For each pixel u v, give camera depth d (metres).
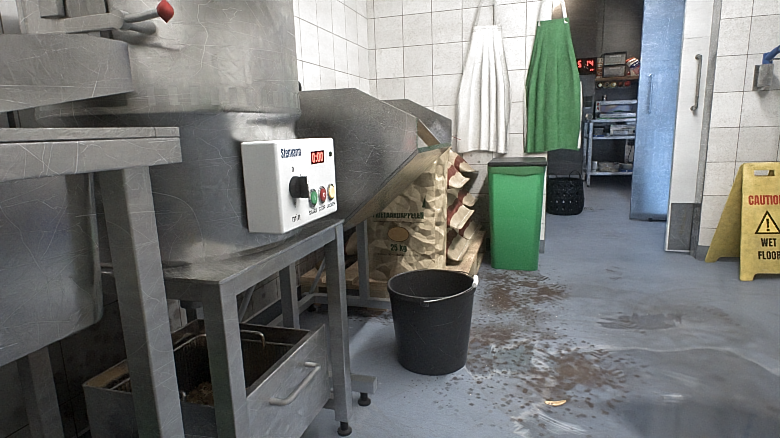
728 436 1.255
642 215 4.012
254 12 0.835
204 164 0.814
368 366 1.690
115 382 1.074
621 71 6.868
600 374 1.585
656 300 2.225
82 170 0.460
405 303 1.569
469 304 1.603
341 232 1.216
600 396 1.458
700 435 1.262
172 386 0.625
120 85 0.713
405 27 3.098
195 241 0.827
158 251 0.595
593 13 6.519
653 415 1.355
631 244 3.260
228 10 0.795
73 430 1.186
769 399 1.414
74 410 1.187
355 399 1.485
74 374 1.184
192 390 1.299
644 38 3.755
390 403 1.457
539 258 2.990
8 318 0.475
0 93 0.553
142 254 0.571
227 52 0.802
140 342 0.586
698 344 1.775
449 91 3.096
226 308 0.762
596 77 6.743
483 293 2.394
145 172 0.572
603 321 2.009
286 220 0.852
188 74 0.771
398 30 3.116
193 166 0.806
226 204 0.845
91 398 0.989
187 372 1.278
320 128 1.368
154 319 0.592
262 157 0.824
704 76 2.777
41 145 0.421
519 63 2.937
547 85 2.897
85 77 0.657
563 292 2.371
